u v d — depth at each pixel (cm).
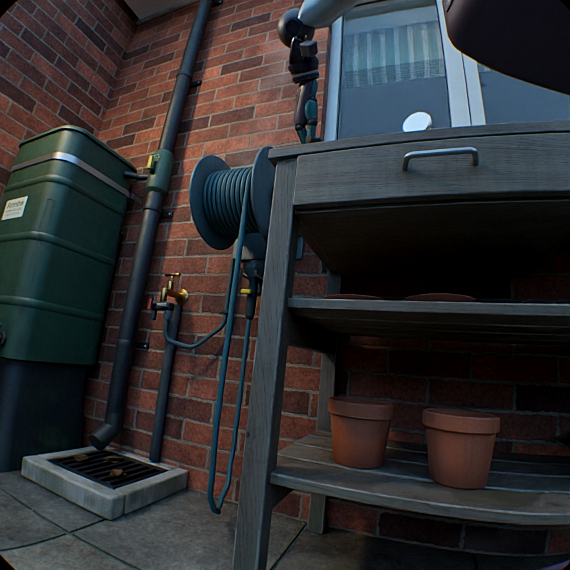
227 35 159.1
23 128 136.2
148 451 117.2
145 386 124.3
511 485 51.7
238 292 120.1
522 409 82.1
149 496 91.6
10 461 94.4
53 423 110.9
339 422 62.0
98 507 79.9
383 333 85.6
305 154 62.5
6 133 129.1
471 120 111.1
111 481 90.3
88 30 161.7
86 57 163.2
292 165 63.6
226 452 107.2
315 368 104.0
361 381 98.3
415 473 58.1
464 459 50.5
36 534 63.4
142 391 124.2
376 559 74.2
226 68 152.3
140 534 74.5
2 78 123.1
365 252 78.8
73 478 86.6
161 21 185.7
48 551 58.4
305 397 102.8
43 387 108.9
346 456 60.1
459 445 51.1
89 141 122.5
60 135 116.9
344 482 51.2
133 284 126.4
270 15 152.2
